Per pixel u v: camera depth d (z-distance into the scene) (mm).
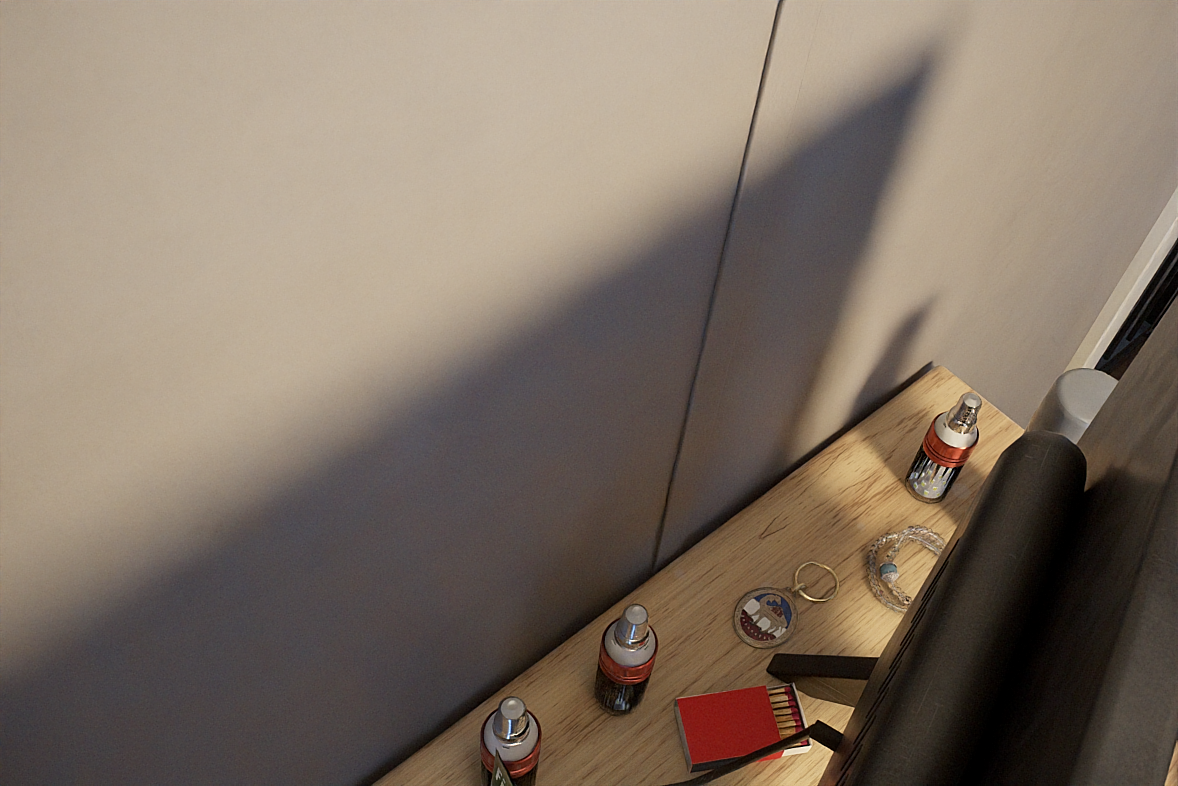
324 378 372
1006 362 1031
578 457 543
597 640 678
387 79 307
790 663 668
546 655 671
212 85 271
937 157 608
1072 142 750
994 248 783
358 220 335
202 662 432
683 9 376
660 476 631
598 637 679
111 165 266
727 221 492
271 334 341
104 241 279
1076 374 647
